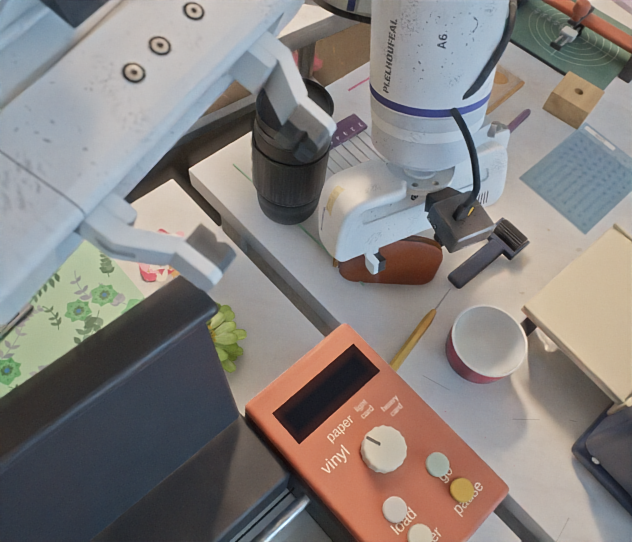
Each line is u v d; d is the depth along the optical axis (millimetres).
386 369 422
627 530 520
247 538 446
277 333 591
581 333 550
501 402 573
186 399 326
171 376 299
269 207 622
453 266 649
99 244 188
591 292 574
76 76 178
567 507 527
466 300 628
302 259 637
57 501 294
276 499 462
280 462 393
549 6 902
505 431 559
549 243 676
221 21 203
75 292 593
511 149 747
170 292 252
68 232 170
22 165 166
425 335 603
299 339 589
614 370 533
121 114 181
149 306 248
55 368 231
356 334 435
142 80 186
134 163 183
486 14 367
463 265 634
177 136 218
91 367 231
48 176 168
